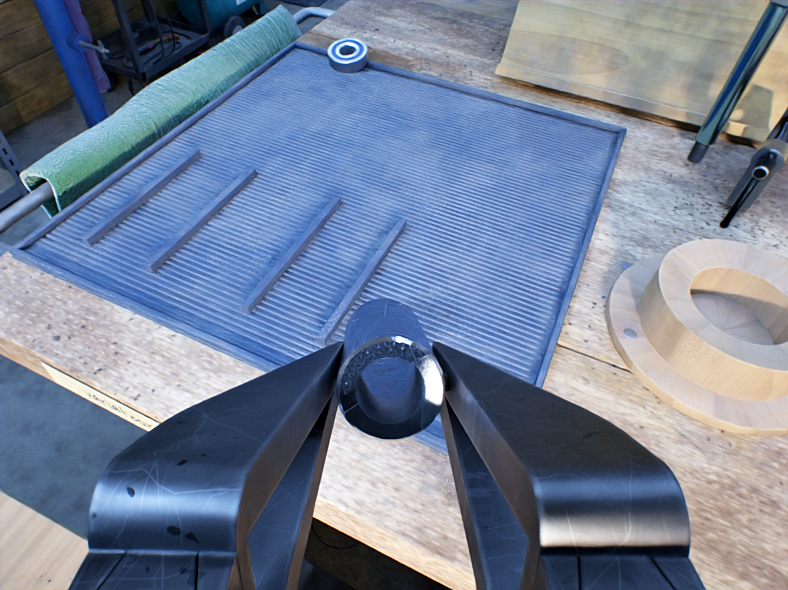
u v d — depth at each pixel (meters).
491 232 0.392
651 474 0.071
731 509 0.269
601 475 0.071
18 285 0.346
